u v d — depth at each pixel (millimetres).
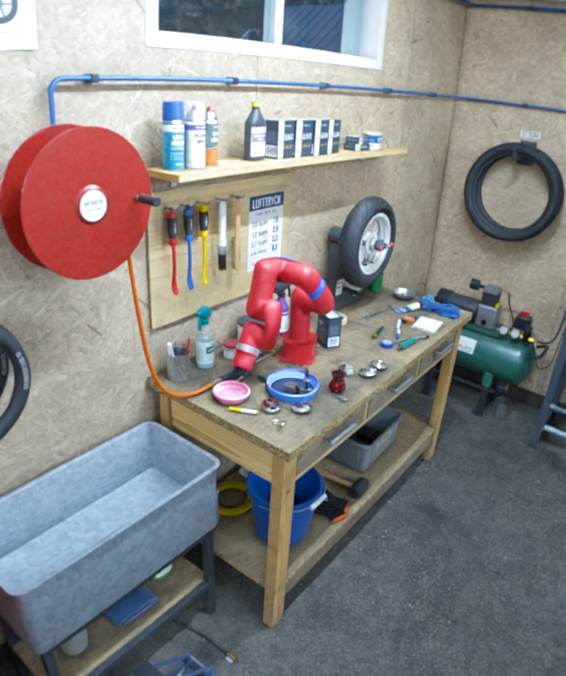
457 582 2253
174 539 1693
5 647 1780
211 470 1719
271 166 1834
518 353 3189
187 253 1880
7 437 1554
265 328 1795
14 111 1265
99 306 1677
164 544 1660
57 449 1718
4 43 1182
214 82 1698
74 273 1355
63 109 1366
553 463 3025
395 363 2131
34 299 1488
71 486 1729
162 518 1610
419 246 3496
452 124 3314
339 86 2214
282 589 1970
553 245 3177
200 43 1631
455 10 2893
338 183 2512
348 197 2621
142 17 1446
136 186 1417
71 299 1586
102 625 1779
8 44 1190
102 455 1798
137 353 1868
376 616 2091
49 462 1708
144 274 1779
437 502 2708
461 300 3383
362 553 2389
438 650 1954
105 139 1295
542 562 2356
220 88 1766
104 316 1705
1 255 1368
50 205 1240
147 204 1399
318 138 2043
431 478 2876
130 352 1841
